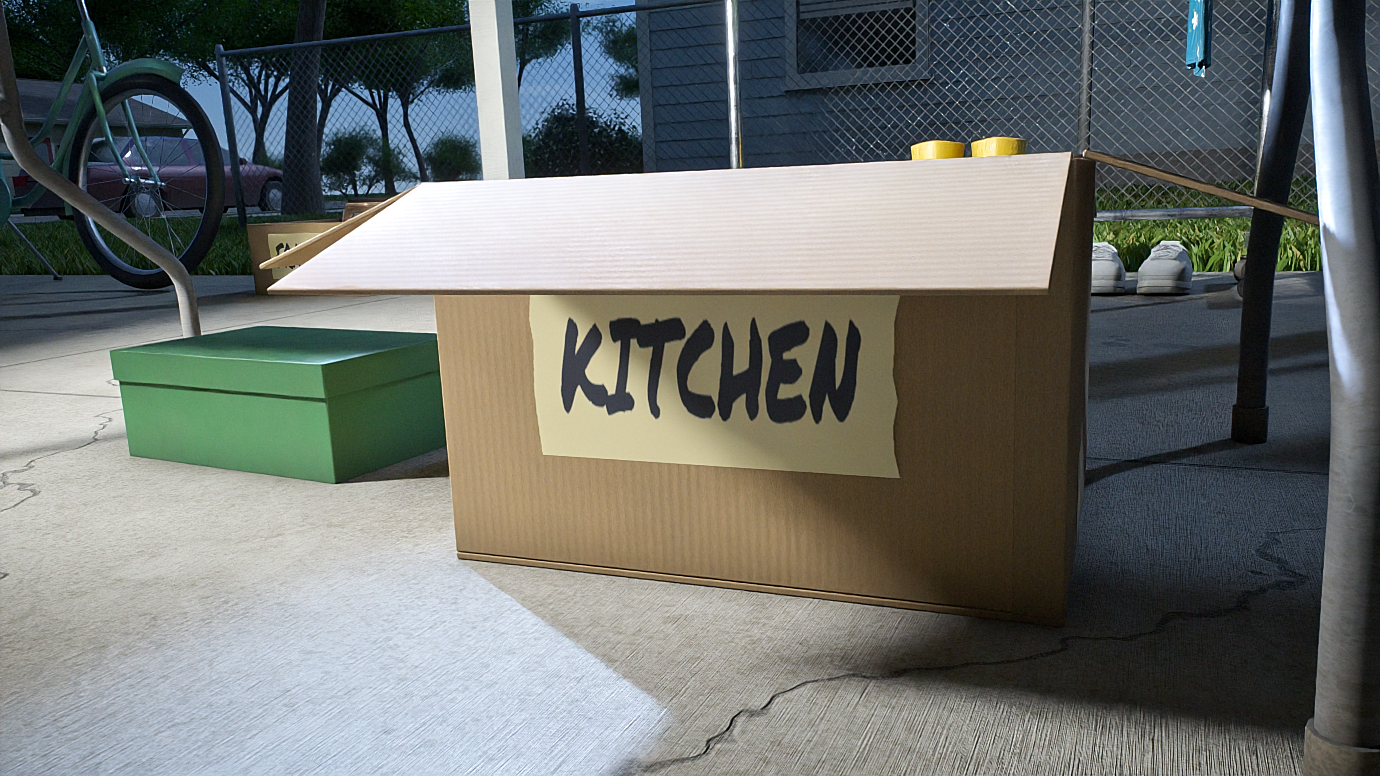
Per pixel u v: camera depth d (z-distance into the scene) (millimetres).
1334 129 532
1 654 684
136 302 2984
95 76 3337
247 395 1078
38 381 1724
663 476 732
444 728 561
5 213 3527
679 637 658
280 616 721
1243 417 1039
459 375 780
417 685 611
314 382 1021
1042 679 586
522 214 661
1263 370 1029
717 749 528
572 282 554
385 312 2490
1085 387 871
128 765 542
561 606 714
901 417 660
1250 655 606
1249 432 1038
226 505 986
